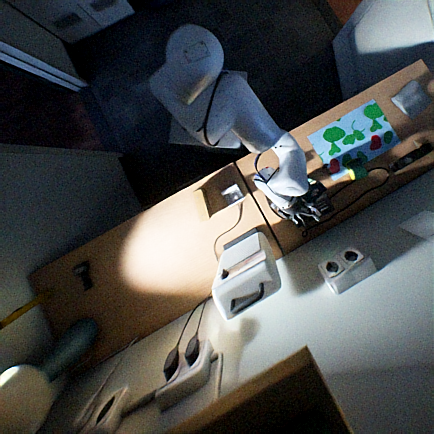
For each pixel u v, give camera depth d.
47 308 0.675
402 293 0.364
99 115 1.669
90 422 0.418
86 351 0.628
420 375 0.256
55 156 1.036
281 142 0.404
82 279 0.670
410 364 0.271
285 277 0.579
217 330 0.521
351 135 0.729
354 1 1.766
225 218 0.702
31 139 1.655
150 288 0.679
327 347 0.345
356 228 0.622
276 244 0.691
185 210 0.706
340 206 0.703
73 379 0.651
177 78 0.279
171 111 0.264
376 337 0.321
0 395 0.424
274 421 0.196
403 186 0.710
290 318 0.439
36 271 0.688
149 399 0.424
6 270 0.647
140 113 1.672
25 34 1.297
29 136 1.658
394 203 0.642
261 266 0.467
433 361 0.262
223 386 0.375
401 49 1.028
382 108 0.740
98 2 1.531
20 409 0.422
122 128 1.659
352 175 0.698
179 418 0.362
